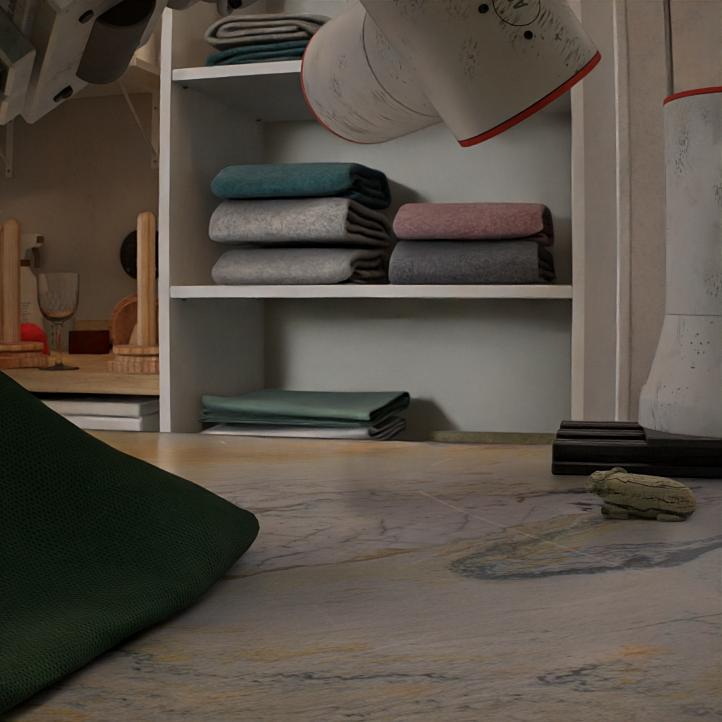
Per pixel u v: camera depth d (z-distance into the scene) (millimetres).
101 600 333
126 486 385
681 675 296
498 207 1596
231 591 392
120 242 2466
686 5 1368
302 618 360
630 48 1376
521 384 1968
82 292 2497
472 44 447
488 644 331
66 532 363
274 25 1649
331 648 328
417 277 1592
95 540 366
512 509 546
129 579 354
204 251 1781
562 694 286
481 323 1980
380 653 323
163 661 313
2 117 401
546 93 453
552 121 1926
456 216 1588
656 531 488
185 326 1711
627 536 480
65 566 352
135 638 334
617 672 302
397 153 1998
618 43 1372
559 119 1922
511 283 1571
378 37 492
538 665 310
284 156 2051
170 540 378
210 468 676
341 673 305
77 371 1760
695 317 642
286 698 285
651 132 1377
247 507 552
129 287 2466
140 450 752
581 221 1490
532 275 1552
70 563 354
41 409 384
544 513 535
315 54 579
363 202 1764
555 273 1941
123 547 369
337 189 1629
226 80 1638
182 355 1701
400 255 1610
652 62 1370
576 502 562
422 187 1991
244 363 1979
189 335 1727
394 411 1805
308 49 596
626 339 1394
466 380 1993
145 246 1765
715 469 626
